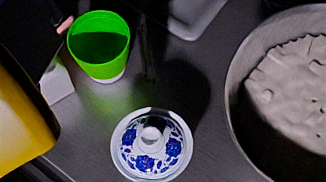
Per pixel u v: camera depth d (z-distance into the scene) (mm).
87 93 996
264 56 936
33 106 390
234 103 900
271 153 877
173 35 1025
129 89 994
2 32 465
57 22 526
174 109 977
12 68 385
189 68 1002
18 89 384
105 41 999
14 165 405
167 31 1029
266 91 910
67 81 966
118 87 997
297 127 887
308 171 865
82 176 946
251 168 935
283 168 869
